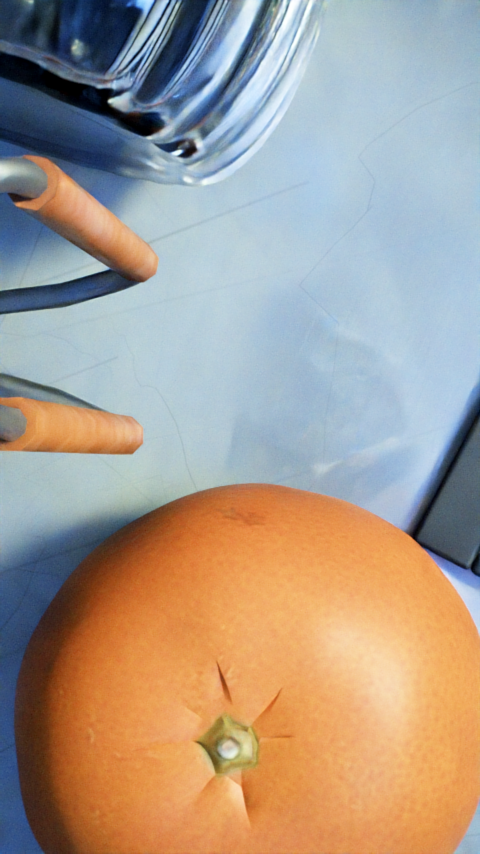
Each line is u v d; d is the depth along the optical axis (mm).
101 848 146
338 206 181
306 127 182
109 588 152
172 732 145
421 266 180
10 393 154
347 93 181
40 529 184
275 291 182
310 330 181
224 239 183
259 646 144
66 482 184
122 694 146
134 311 184
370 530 155
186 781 144
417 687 146
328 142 181
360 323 180
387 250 180
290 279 181
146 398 183
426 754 146
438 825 148
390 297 180
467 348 179
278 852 144
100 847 146
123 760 145
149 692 145
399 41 181
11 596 184
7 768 184
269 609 145
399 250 180
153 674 146
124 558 154
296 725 144
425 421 179
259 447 181
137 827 144
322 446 181
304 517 154
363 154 181
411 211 180
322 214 181
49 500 184
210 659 145
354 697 144
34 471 185
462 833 155
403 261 180
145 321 183
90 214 116
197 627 145
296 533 152
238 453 182
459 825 152
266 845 144
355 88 181
